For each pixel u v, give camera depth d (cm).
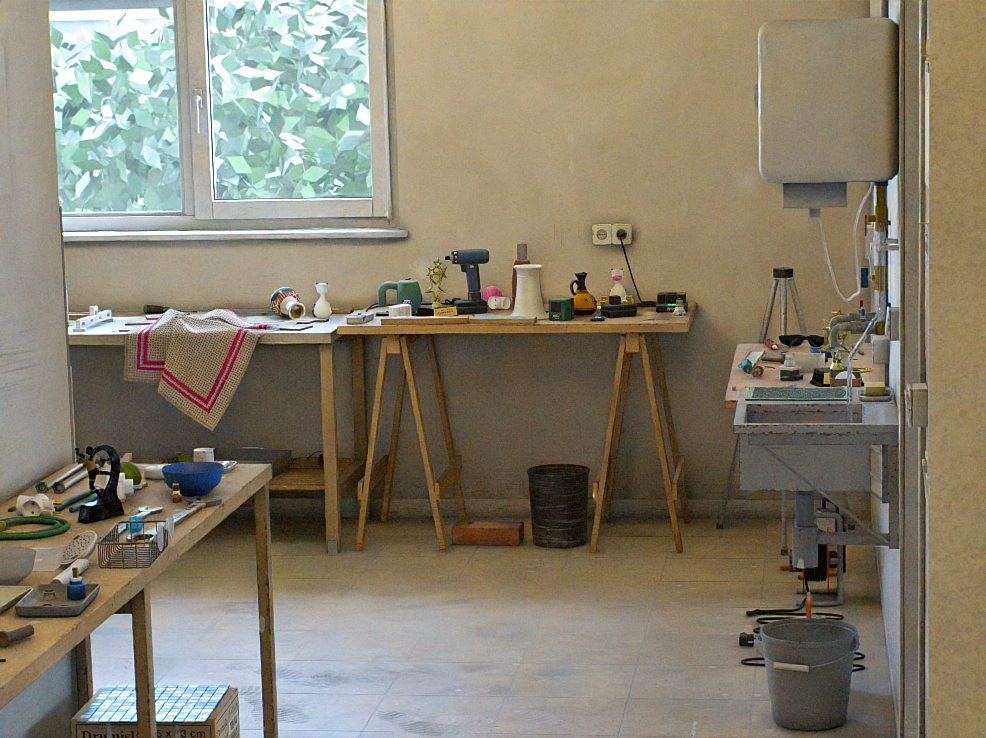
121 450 877.4
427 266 851.0
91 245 867.2
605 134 835.1
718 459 846.9
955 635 151.2
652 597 736.0
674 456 839.3
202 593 756.3
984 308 147.7
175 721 530.1
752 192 831.0
